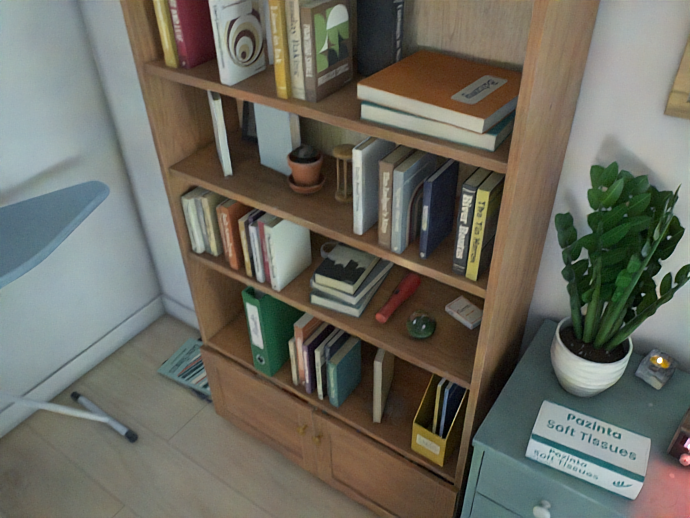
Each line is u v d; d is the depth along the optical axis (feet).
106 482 6.553
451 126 3.269
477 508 4.258
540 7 2.565
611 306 3.616
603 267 3.742
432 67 3.695
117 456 6.813
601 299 3.833
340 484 6.043
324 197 4.540
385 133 3.460
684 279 3.375
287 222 4.780
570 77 3.293
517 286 4.020
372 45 3.893
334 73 3.827
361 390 5.669
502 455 3.717
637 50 3.337
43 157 6.326
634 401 4.003
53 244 5.260
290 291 5.034
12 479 6.604
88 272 7.341
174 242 7.556
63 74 6.195
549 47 2.771
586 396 4.019
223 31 3.820
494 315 3.733
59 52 6.077
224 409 6.753
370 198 4.059
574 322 3.993
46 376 7.341
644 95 3.441
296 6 3.465
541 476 3.603
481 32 3.736
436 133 3.347
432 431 4.947
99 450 6.881
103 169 7.012
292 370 5.641
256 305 5.256
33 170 6.282
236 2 3.826
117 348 8.138
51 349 7.267
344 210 4.392
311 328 5.360
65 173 6.611
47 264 6.815
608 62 3.460
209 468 6.665
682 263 3.841
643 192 3.501
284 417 6.029
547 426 3.616
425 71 3.645
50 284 6.940
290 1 3.466
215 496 6.394
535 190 3.508
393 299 4.763
